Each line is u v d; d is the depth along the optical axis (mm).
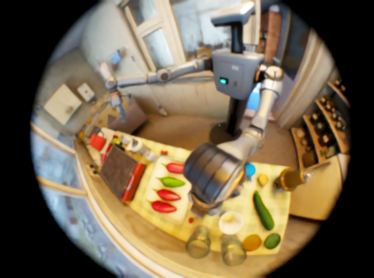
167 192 347
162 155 504
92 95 1276
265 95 282
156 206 312
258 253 119
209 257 150
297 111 810
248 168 318
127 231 180
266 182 273
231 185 74
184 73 497
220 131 1193
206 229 253
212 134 1196
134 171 399
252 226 211
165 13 460
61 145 365
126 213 286
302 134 833
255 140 235
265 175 290
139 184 425
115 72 1235
